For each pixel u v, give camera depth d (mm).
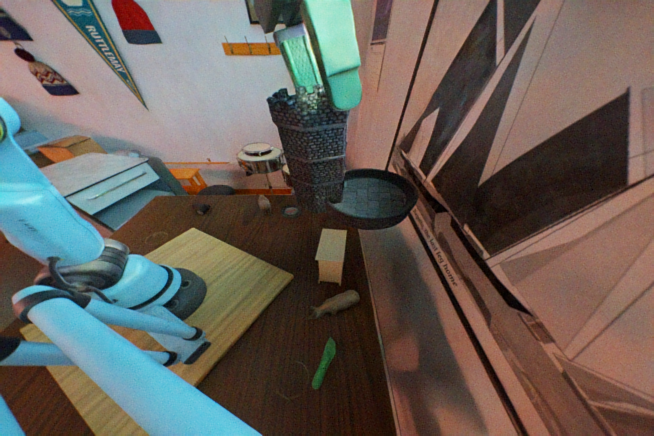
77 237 245
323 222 685
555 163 223
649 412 160
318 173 235
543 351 238
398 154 701
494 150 303
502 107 289
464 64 366
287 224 678
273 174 2032
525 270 258
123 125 1609
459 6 377
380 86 956
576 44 203
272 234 642
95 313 173
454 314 421
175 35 1175
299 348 397
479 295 337
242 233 646
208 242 594
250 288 479
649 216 159
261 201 697
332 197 279
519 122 264
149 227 669
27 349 148
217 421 74
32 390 349
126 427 304
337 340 408
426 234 512
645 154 160
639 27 163
